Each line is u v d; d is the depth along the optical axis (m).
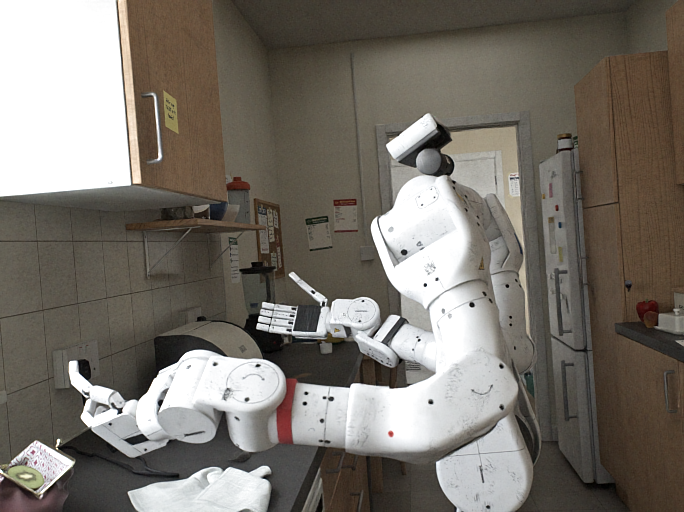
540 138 4.045
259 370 0.827
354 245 4.171
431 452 0.781
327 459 1.562
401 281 0.911
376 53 4.129
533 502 3.168
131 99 1.219
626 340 2.554
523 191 4.066
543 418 4.070
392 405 0.804
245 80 3.517
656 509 2.362
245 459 1.254
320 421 0.807
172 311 2.205
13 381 1.315
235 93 3.279
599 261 2.963
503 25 4.050
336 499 1.659
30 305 1.392
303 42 4.101
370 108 4.141
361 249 4.150
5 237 1.324
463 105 4.085
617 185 2.689
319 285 4.199
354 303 1.515
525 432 1.182
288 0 3.395
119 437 0.912
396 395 0.810
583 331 3.247
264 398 0.794
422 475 3.641
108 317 1.742
